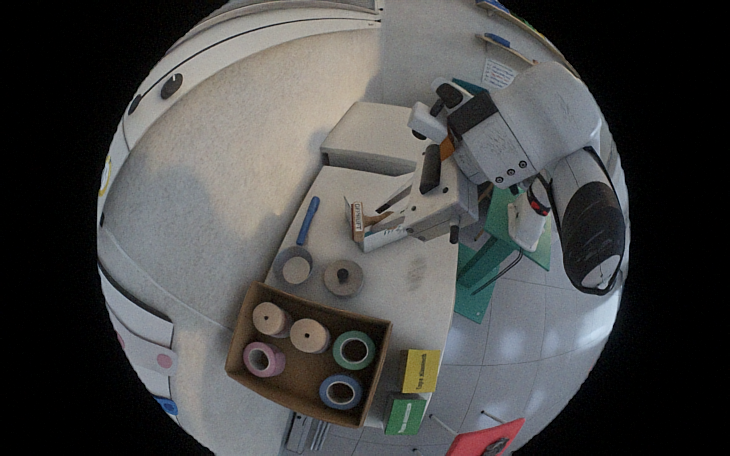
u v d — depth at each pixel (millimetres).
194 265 246
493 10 270
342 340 323
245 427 325
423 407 232
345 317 377
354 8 252
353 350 356
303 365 337
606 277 56
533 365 815
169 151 153
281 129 398
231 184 304
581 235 81
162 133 128
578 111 53
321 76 464
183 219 212
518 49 546
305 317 390
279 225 504
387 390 313
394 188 451
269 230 463
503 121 120
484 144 143
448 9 523
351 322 386
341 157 629
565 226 108
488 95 124
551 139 97
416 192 237
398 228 439
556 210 146
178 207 198
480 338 1009
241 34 101
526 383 748
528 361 847
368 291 423
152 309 139
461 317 1093
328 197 552
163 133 130
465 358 954
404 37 868
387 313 398
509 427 323
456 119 154
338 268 411
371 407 293
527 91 90
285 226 536
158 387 74
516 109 108
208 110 193
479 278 1036
